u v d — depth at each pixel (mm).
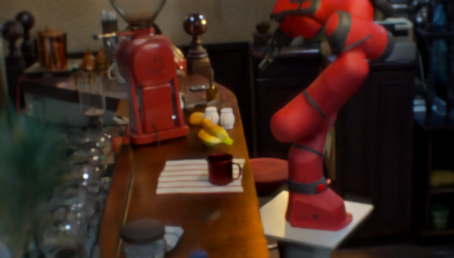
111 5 5029
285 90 4972
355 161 3991
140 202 2253
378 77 3861
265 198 4912
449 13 3735
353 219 2452
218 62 5176
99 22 5059
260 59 4897
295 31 2578
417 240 4200
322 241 2311
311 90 2281
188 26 3743
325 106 2264
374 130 3945
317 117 2290
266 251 1906
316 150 2386
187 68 3857
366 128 3931
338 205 2408
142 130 2810
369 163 3990
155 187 2364
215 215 2136
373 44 2190
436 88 5107
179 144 2760
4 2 4982
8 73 3990
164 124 2798
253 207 2178
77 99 3644
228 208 2180
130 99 2753
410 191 4059
